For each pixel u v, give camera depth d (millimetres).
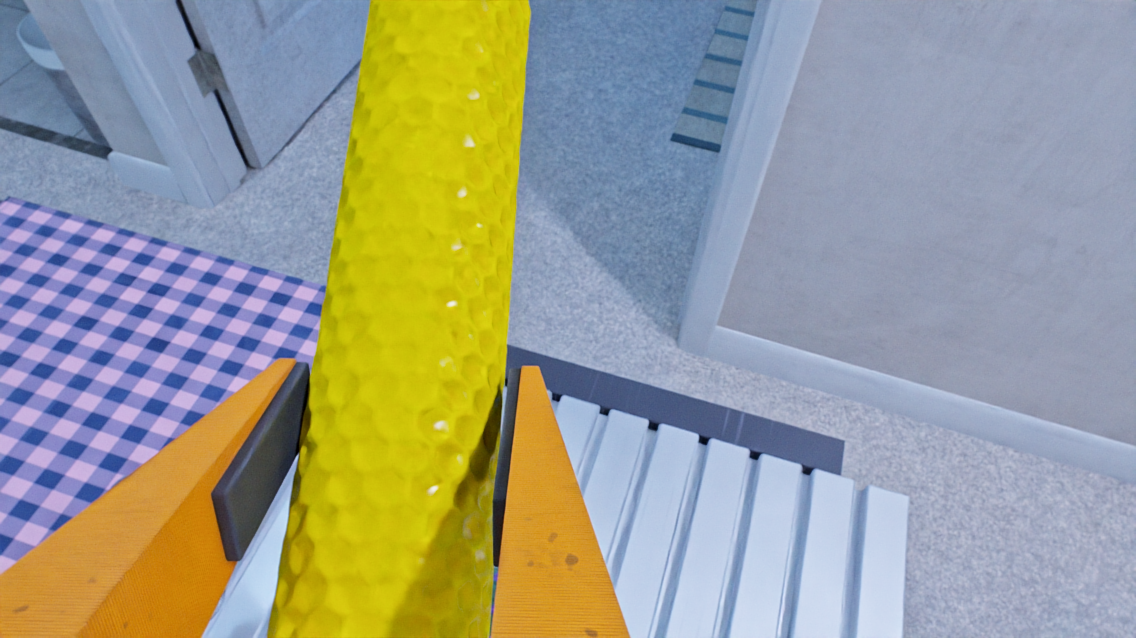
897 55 894
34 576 69
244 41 1530
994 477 1335
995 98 895
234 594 448
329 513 100
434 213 115
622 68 2019
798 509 507
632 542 477
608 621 67
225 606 443
